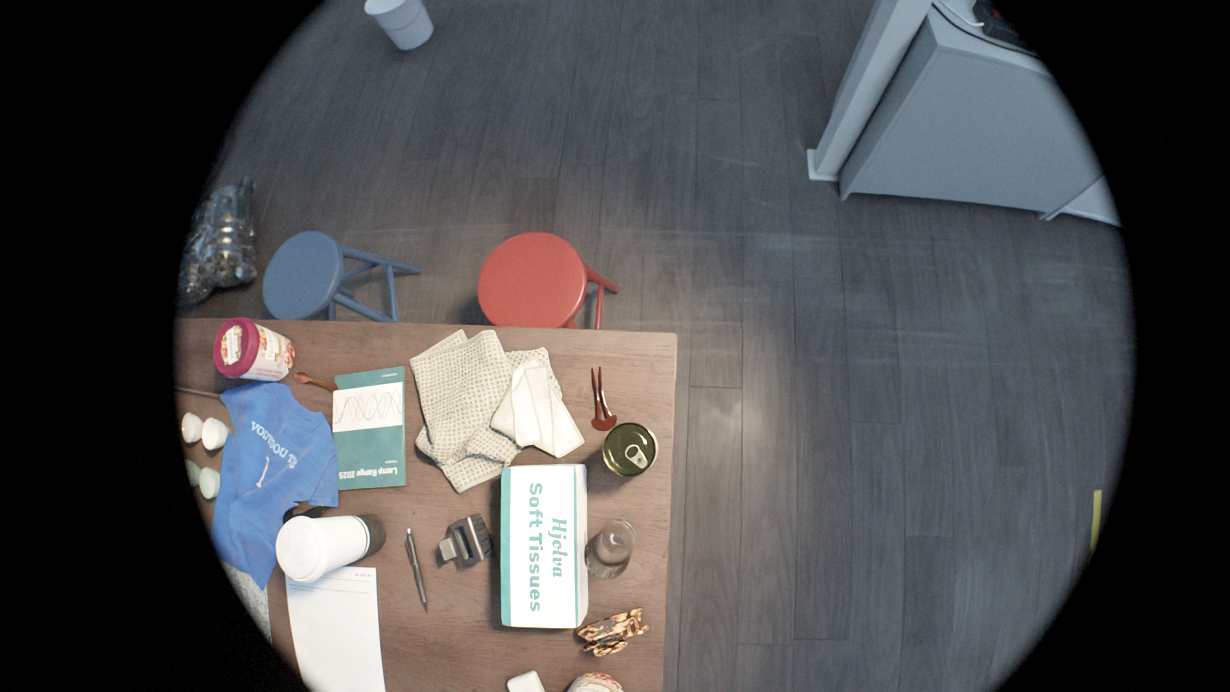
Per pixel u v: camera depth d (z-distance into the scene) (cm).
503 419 68.2
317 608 64.7
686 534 134.2
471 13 192.0
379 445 70.1
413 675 61.9
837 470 136.2
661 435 69.0
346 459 69.8
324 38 198.7
